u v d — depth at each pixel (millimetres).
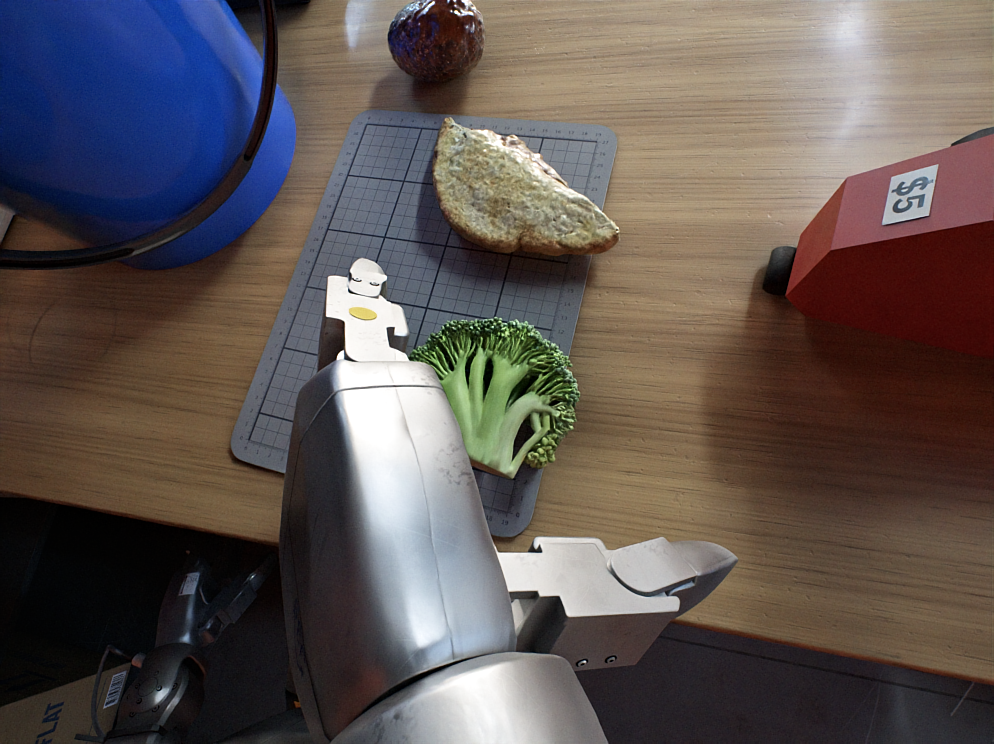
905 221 203
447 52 345
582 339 308
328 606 88
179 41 280
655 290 308
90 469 351
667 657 1049
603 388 297
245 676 1208
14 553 878
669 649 1052
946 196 194
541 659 83
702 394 285
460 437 115
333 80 414
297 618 107
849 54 328
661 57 356
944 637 232
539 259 325
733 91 337
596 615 114
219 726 1186
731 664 1023
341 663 83
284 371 339
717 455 274
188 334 368
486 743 68
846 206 227
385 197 364
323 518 95
